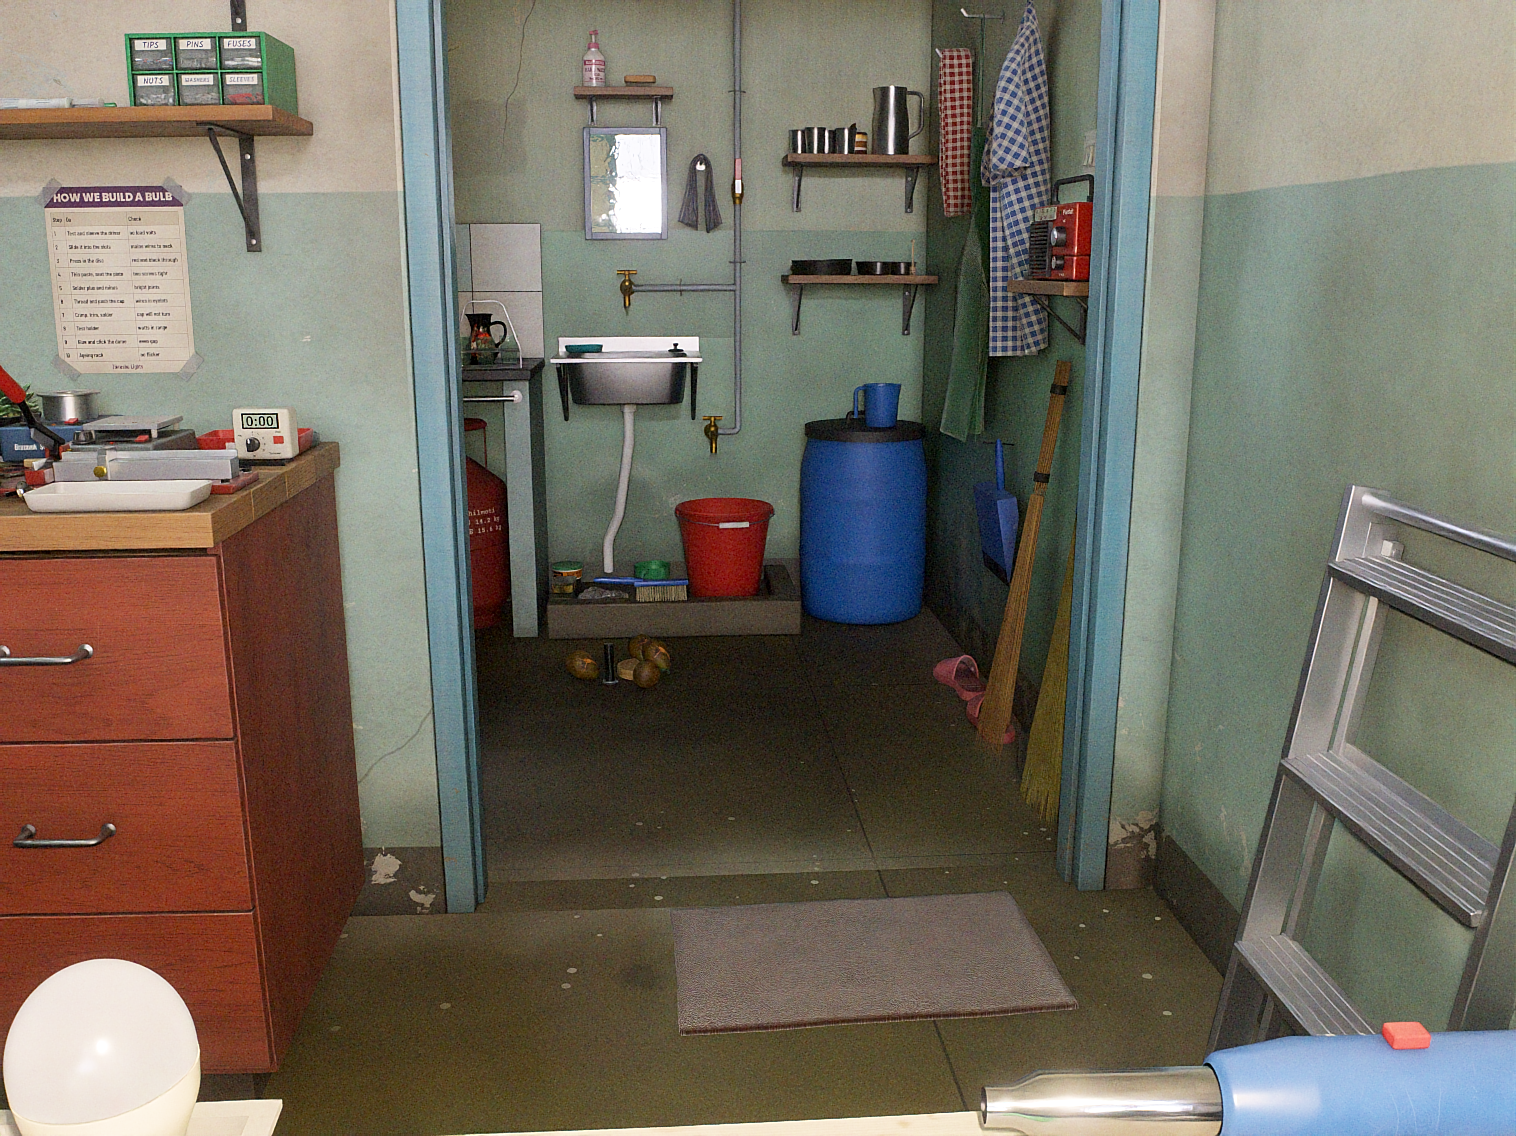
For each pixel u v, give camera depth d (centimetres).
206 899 157.8
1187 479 217.3
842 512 401.2
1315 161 171.6
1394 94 152.1
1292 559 181.1
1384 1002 158.1
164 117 172.6
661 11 400.9
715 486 436.9
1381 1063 45.8
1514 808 118.6
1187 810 219.4
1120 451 216.5
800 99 410.2
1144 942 216.7
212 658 150.9
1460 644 142.2
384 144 196.3
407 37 193.1
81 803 153.8
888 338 429.9
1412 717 151.9
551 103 404.7
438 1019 194.2
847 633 401.4
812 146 397.6
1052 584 294.3
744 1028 191.2
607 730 317.2
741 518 406.7
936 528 417.0
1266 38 184.3
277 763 170.3
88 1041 38.1
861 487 397.9
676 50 403.9
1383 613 154.7
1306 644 177.5
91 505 145.1
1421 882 129.8
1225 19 197.5
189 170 194.9
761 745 307.4
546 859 247.7
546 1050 186.6
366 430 206.1
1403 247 151.5
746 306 423.9
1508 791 134.0
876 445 397.1
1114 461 216.8
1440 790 146.3
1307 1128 45.1
